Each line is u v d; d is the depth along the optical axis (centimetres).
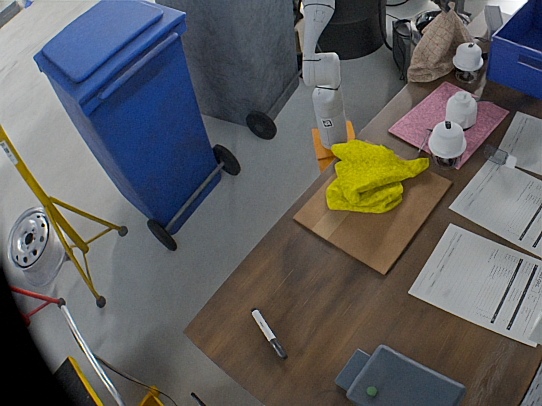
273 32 222.0
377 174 107.8
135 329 139.3
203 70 214.5
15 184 171.0
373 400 63.1
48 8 340.1
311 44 119.7
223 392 131.5
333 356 77.6
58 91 127.6
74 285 142.6
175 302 155.8
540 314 33.5
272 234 96.9
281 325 80.6
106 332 132.3
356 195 101.3
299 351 77.0
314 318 83.3
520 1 377.2
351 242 98.1
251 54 205.0
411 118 130.0
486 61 154.5
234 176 214.4
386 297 89.5
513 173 118.5
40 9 339.1
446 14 137.1
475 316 88.1
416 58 152.0
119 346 130.0
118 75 124.7
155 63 143.9
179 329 146.7
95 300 141.8
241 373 70.4
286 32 237.0
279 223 99.5
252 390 68.2
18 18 324.7
